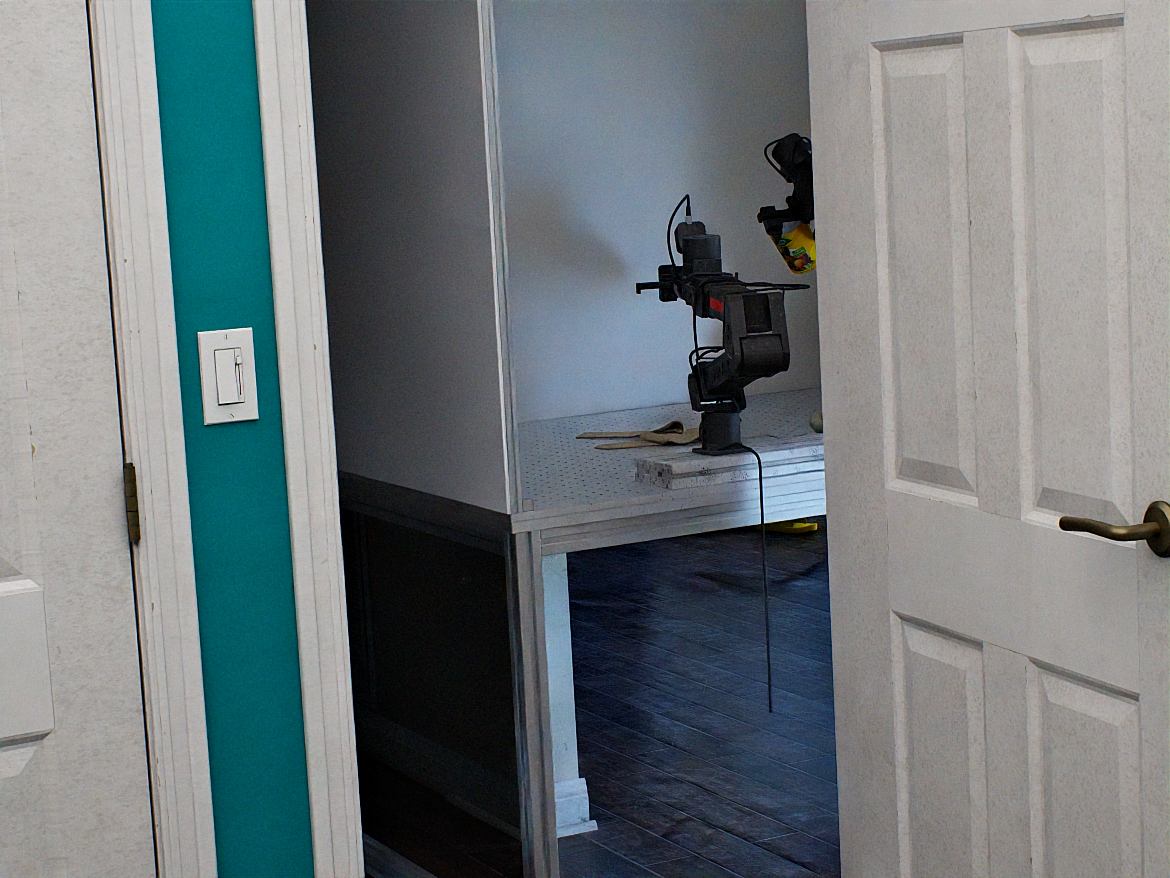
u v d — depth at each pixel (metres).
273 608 2.918
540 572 3.518
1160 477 2.597
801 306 4.870
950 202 2.961
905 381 3.113
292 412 2.888
